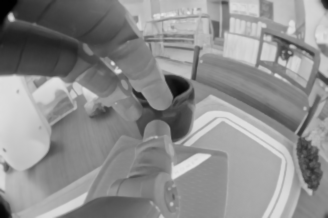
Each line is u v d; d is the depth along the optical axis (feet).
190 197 0.280
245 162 0.441
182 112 0.435
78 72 0.167
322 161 0.228
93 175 0.435
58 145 0.571
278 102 0.712
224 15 11.865
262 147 0.481
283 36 1.644
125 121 0.727
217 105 0.778
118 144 0.480
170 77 0.578
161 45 10.791
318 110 2.899
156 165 0.190
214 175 0.328
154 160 0.201
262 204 0.269
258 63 3.013
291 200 0.209
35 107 0.389
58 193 0.316
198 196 0.280
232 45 9.858
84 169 0.461
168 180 0.166
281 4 3.404
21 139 0.297
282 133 0.524
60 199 0.294
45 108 0.659
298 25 2.847
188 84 0.492
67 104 0.829
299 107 0.545
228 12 11.084
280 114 0.719
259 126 0.593
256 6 5.874
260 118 0.653
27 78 7.440
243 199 0.315
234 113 0.703
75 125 0.724
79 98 1.060
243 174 0.400
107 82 0.226
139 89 0.270
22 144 0.306
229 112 0.714
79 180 0.403
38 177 0.344
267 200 0.273
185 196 0.283
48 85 0.629
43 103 0.642
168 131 0.325
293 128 0.625
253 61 8.924
